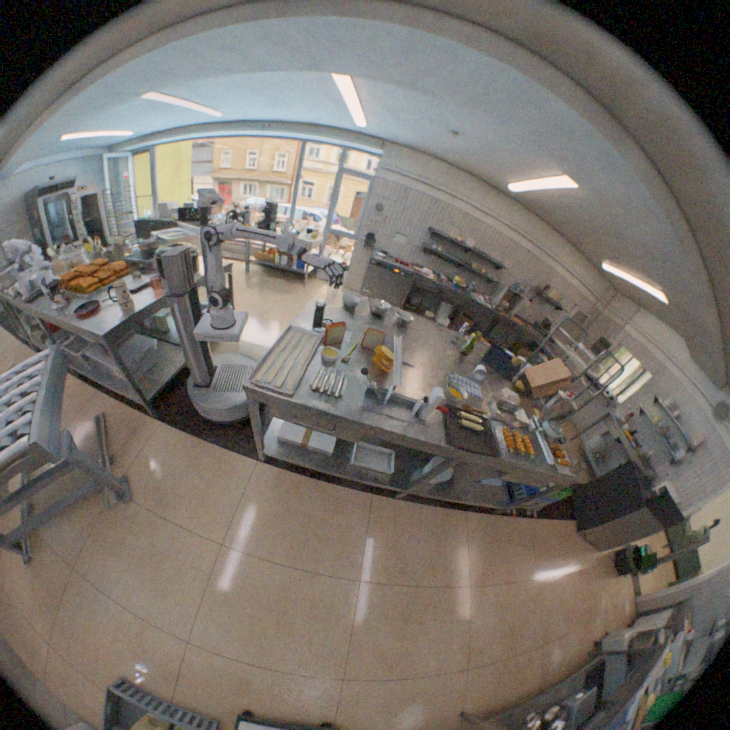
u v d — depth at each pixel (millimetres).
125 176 2256
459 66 339
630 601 962
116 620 496
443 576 1198
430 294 3845
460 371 1385
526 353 3850
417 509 1514
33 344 1055
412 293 3908
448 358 1456
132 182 2512
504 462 934
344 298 1490
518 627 949
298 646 765
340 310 1477
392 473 1457
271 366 929
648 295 1508
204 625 698
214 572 908
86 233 2116
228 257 3908
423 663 781
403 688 661
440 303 3933
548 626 932
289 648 747
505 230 2657
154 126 1403
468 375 1384
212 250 822
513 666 728
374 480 1387
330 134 2069
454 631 937
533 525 1615
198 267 1349
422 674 729
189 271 906
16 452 313
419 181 2457
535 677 626
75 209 1559
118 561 712
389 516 1430
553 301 3032
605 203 730
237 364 1647
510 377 1518
